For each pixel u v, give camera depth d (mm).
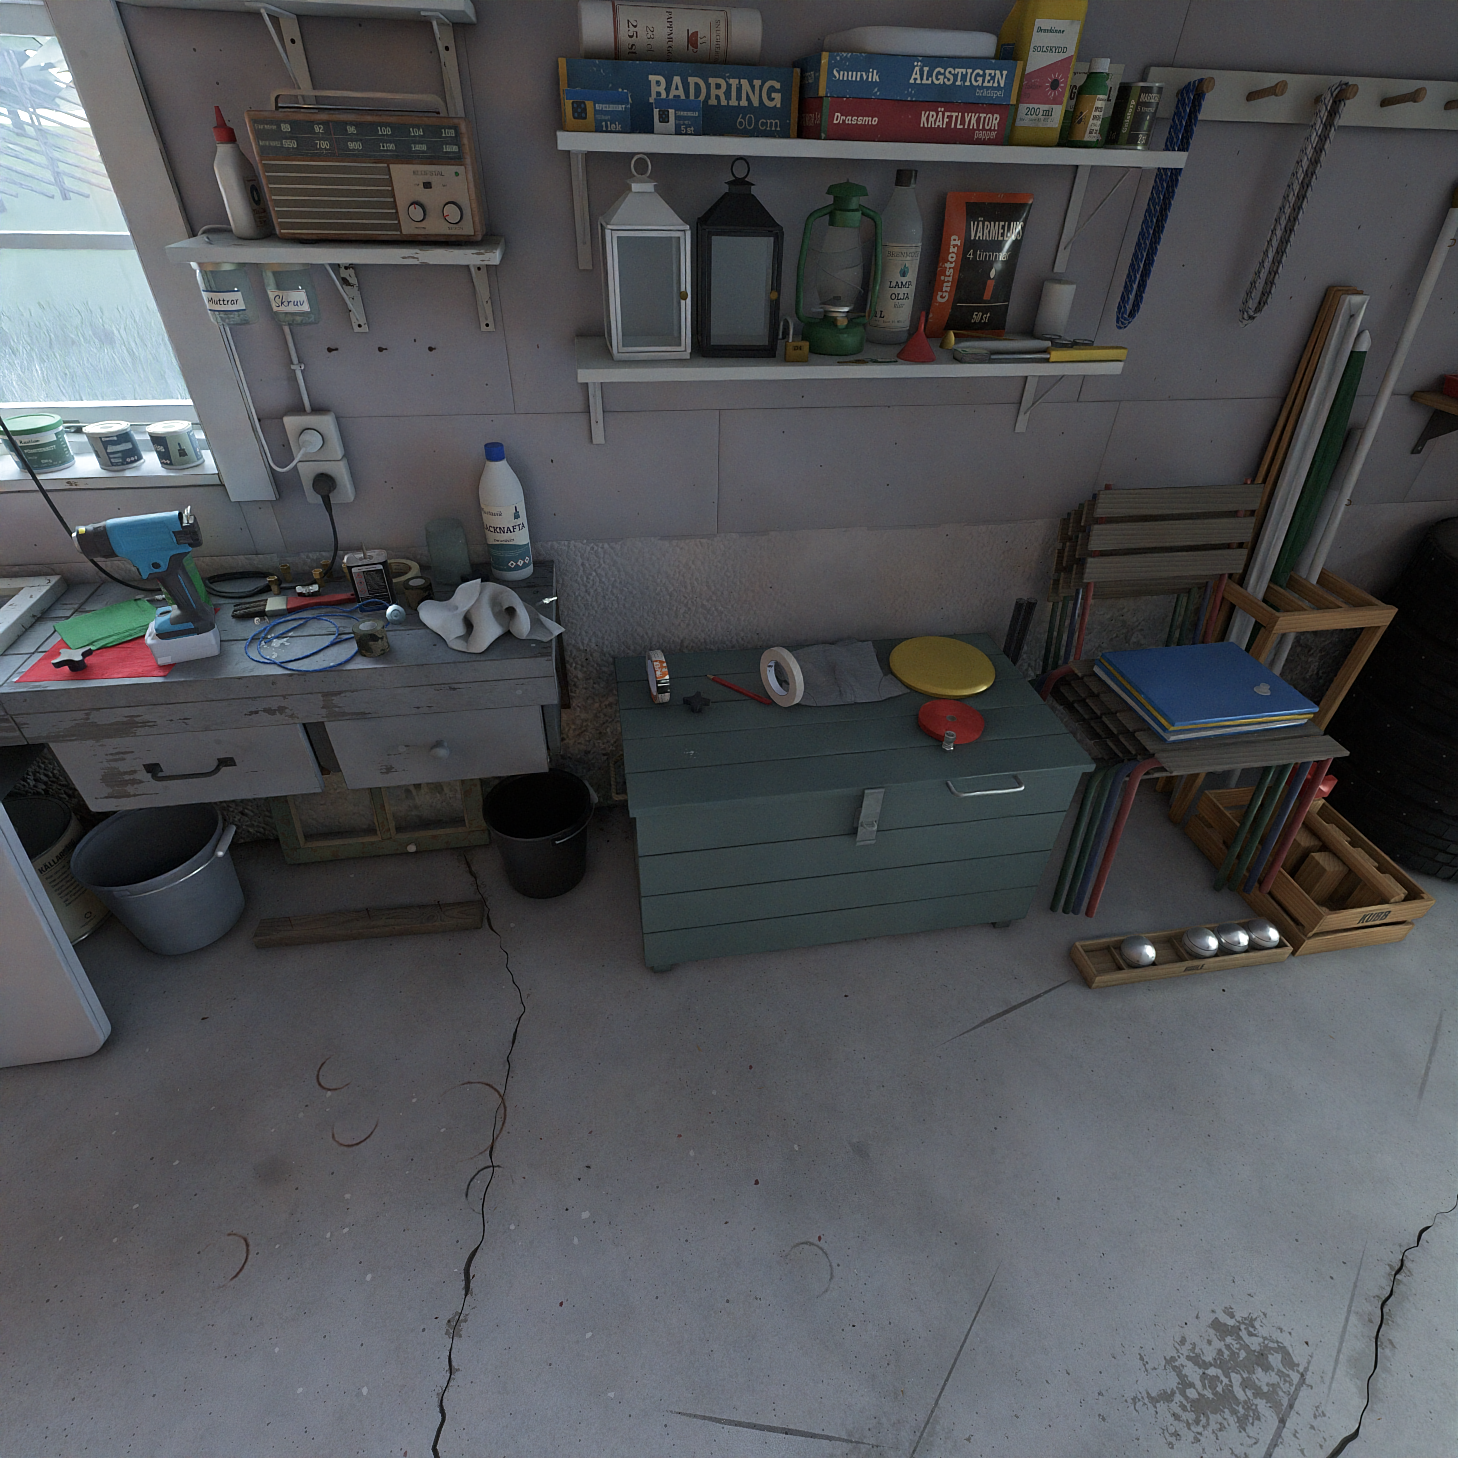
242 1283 1283
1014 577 1973
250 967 1756
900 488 1771
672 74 1158
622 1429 1153
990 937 1877
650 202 1229
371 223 1192
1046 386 1687
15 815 1759
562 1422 1157
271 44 1169
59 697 1303
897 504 1793
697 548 1779
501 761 1552
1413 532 2104
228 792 1486
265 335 1388
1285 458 1809
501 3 1184
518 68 1232
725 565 1816
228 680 1337
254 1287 1279
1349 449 1874
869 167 1391
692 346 1428
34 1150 1437
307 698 1386
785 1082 1578
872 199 1421
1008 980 1784
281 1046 1609
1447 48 1434
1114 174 1464
